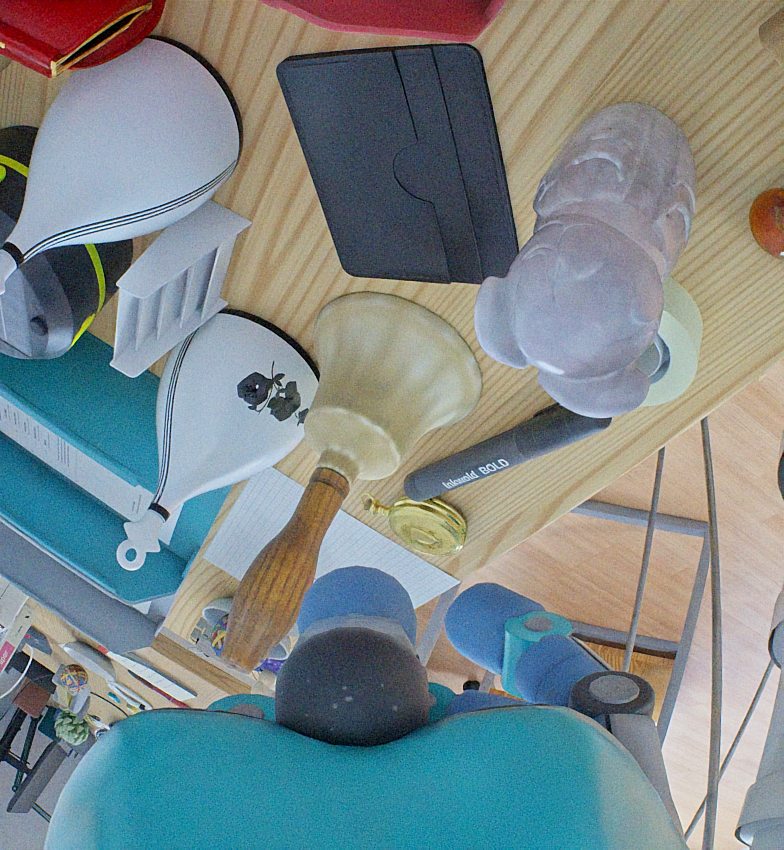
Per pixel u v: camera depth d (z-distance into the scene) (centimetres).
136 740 6.4
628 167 18.9
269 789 5.9
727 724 216.4
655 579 171.8
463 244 29.4
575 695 12.4
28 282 32.2
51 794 289.6
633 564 170.9
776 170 21.5
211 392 36.1
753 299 25.7
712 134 21.7
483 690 193.9
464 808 5.8
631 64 21.1
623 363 18.7
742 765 238.4
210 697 102.6
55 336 35.3
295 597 28.9
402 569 52.5
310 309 36.4
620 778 6.2
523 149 25.4
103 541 65.7
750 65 19.2
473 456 37.7
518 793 5.9
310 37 24.9
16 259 24.4
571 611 198.2
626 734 11.0
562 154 20.8
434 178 27.5
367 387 32.7
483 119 24.8
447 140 26.0
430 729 6.8
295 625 60.8
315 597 11.1
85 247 33.8
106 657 114.4
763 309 25.8
